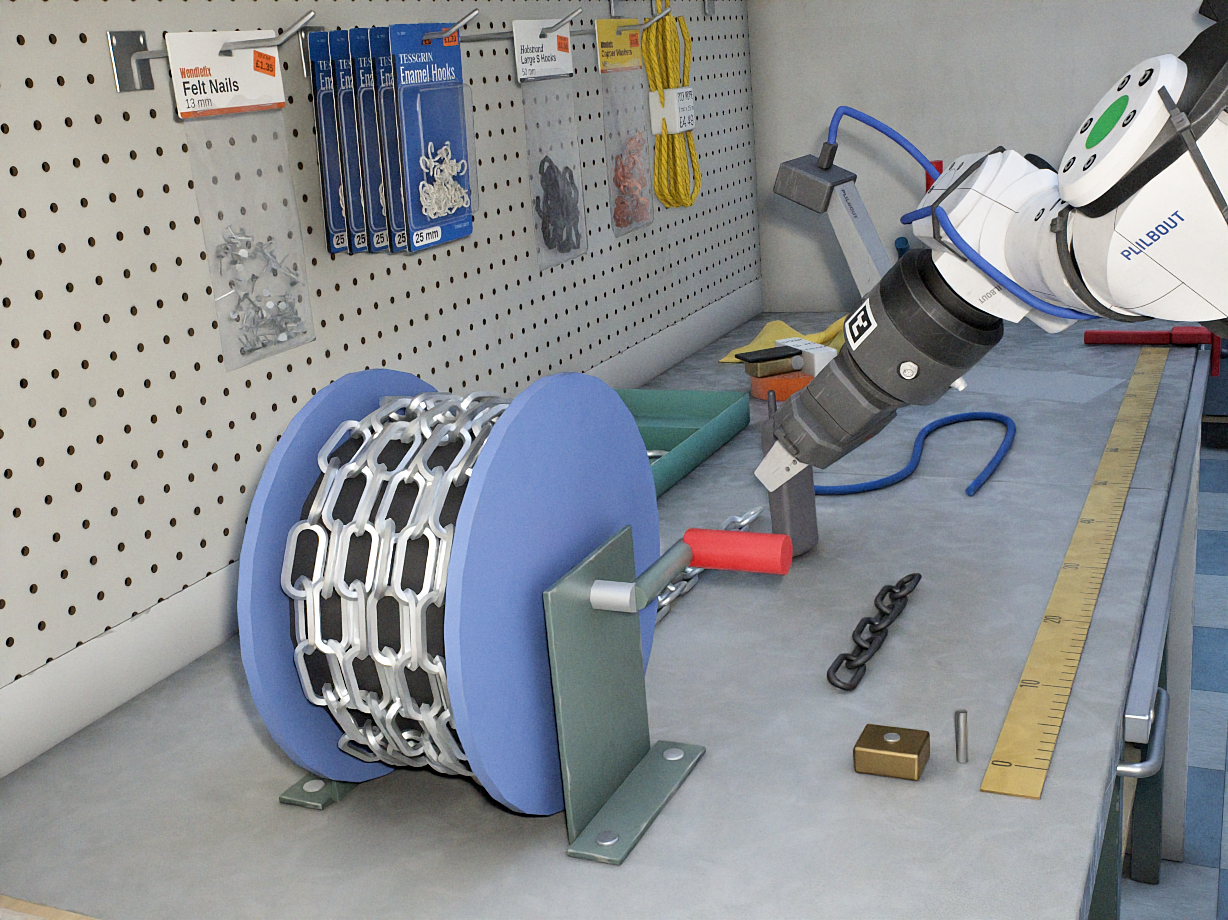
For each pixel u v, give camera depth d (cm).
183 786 79.5
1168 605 95.9
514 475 65.0
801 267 203.8
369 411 74.3
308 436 69.5
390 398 74.6
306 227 107.3
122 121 89.5
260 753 82.6
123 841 74.1
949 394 150.1
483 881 67.6
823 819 70.4
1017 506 113.5
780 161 200.4
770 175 201.6
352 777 74.4
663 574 71.8
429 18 121.7
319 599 66.8
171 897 68.6
